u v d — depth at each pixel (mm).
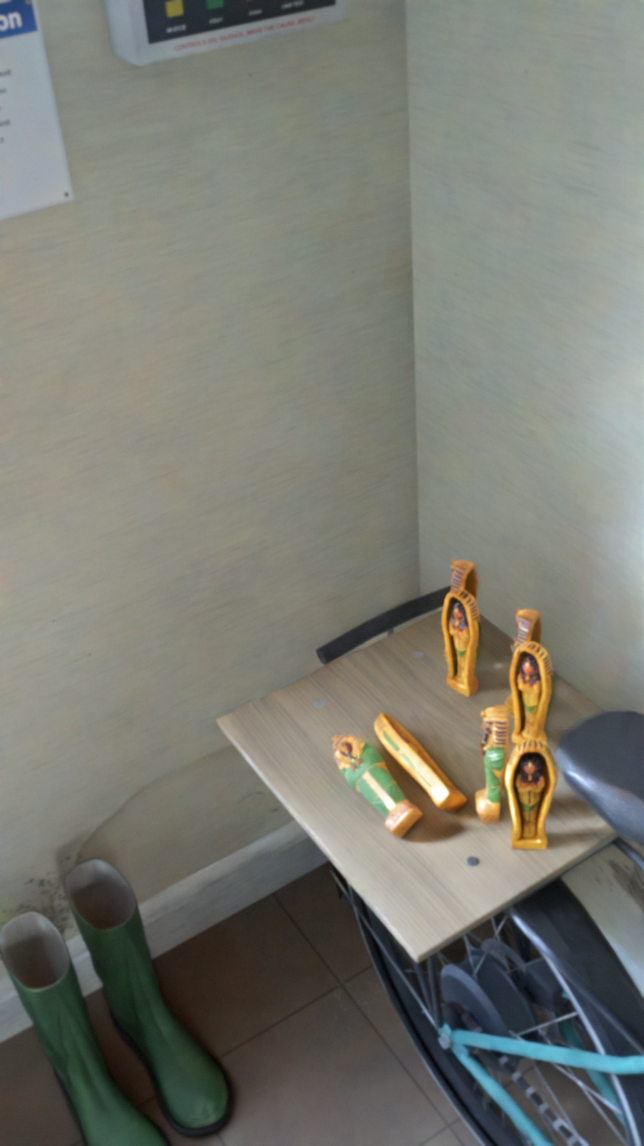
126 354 1400
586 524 1460
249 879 2029
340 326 1558
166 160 1303
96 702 1651
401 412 1699
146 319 1391
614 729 1022
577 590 1532
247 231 1407
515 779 1152
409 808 1202
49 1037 1634
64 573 1509
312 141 1394
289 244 1449
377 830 1231
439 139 1415
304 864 2098
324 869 2119
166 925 1965
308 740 1350
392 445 1722
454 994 1496
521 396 1475
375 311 1578
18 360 1325
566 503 1479
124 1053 1849
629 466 1345
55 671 1582
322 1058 1820
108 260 1325
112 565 1546
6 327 1297
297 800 1276
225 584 1676
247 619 1735
